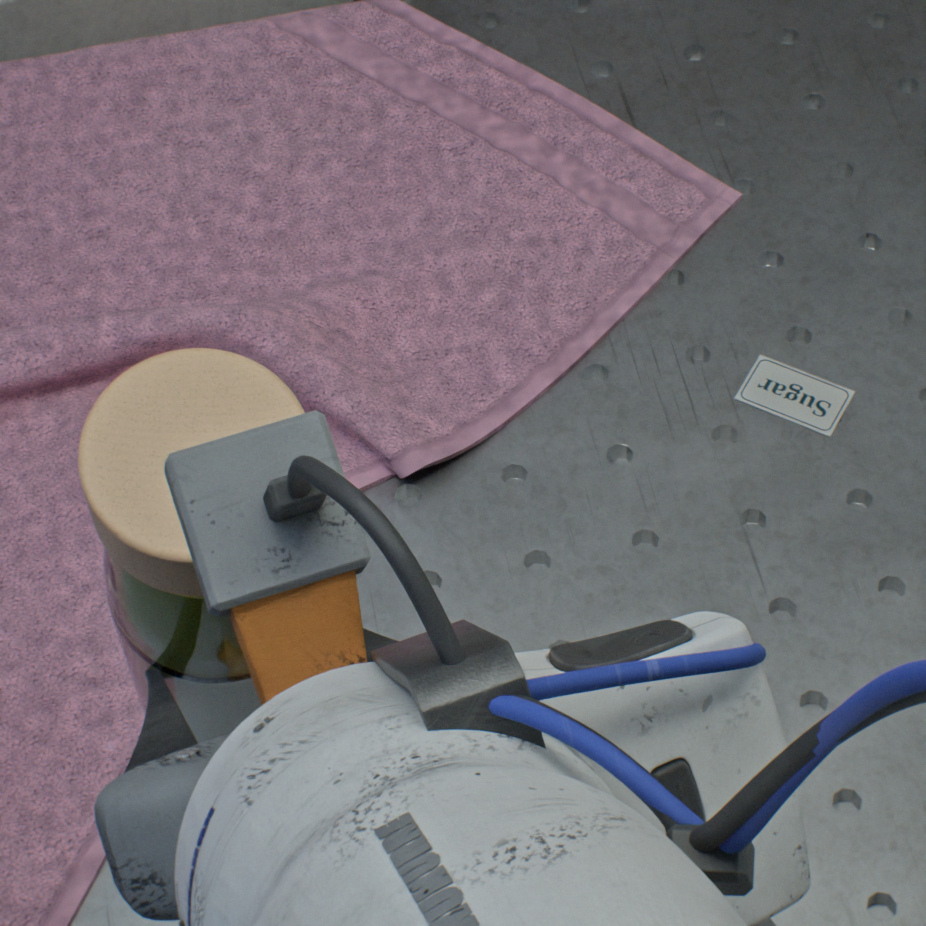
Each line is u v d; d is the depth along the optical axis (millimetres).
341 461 1144
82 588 1109
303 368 1135
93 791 1048
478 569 1111
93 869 1026
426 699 446
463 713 446
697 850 427
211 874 451
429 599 448
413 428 1135
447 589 1105
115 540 609
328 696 478
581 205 1231
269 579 512
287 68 1295
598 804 400
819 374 1168
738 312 1192
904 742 1050
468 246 1216
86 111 1283
